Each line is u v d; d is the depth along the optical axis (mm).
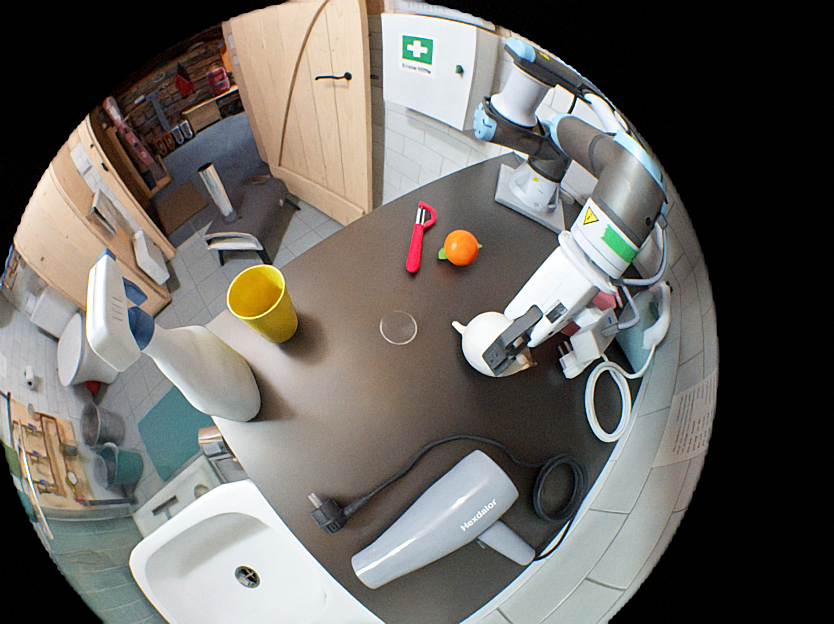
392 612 266
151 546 339
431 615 259
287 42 465
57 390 938
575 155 139
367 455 339
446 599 267
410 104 569
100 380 1235
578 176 423
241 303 335
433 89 463
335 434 349
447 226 444
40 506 132
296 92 801
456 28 178
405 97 555
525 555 248
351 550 301
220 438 943
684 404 155
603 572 129
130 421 1273
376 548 263
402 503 318
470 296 399
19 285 486
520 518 297
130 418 1279
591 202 131
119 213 1023
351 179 1156
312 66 606
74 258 700
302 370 376
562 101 255
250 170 1872
